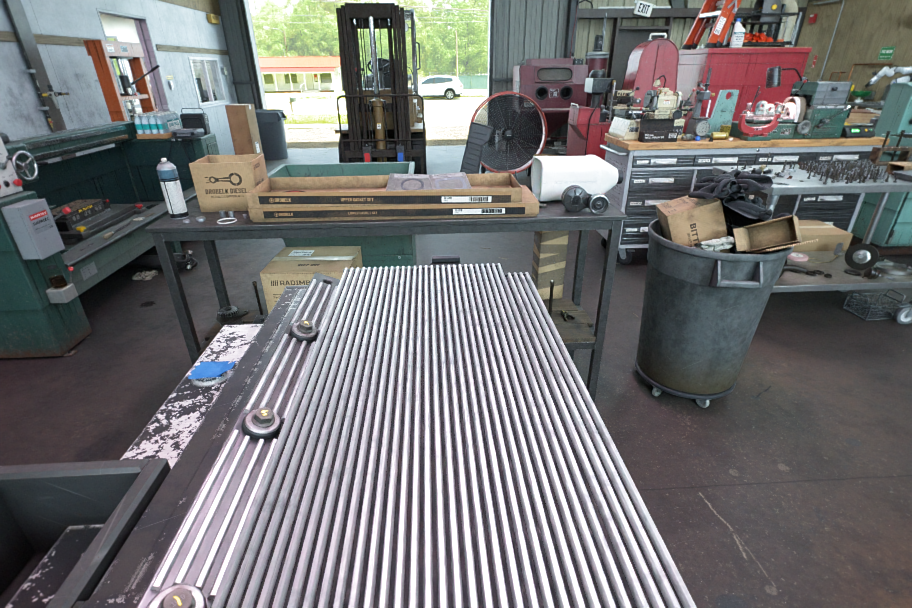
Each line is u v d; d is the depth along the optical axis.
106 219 3.443
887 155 3.861
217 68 8.365
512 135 6.570
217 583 0.272
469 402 0.401
